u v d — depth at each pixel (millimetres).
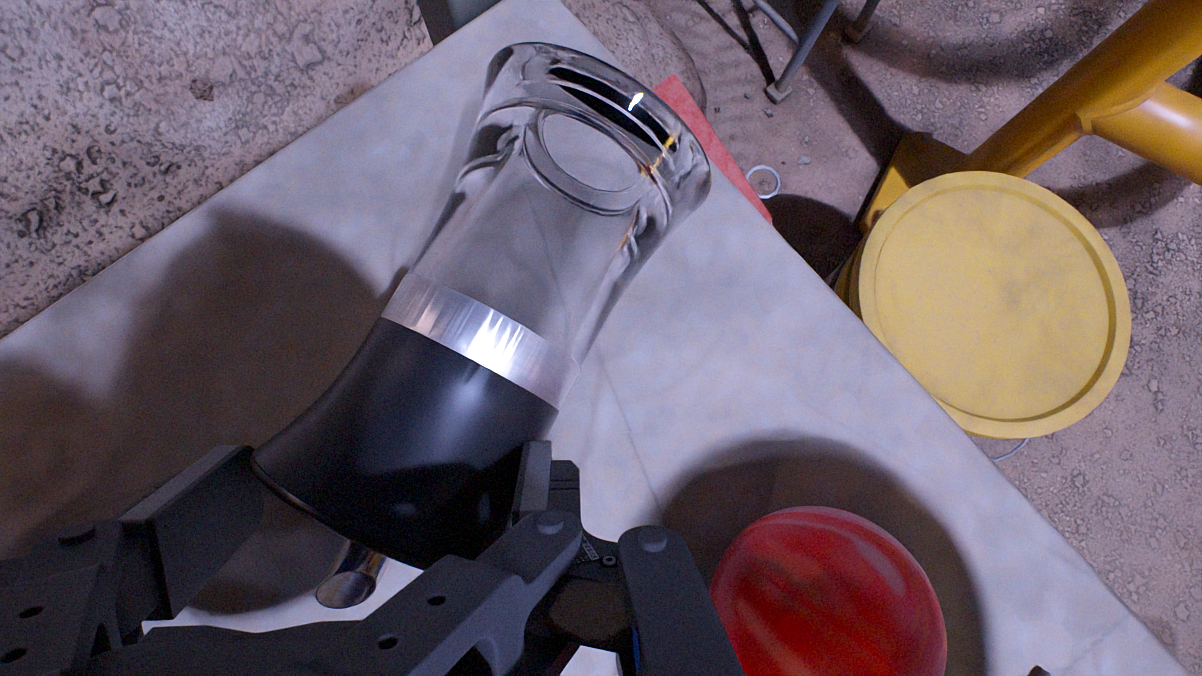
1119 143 775
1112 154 1162
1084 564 200
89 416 197
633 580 97
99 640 90
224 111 681
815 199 1118
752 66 1171
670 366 208
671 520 197
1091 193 1143
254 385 201
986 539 200
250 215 213
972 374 681
